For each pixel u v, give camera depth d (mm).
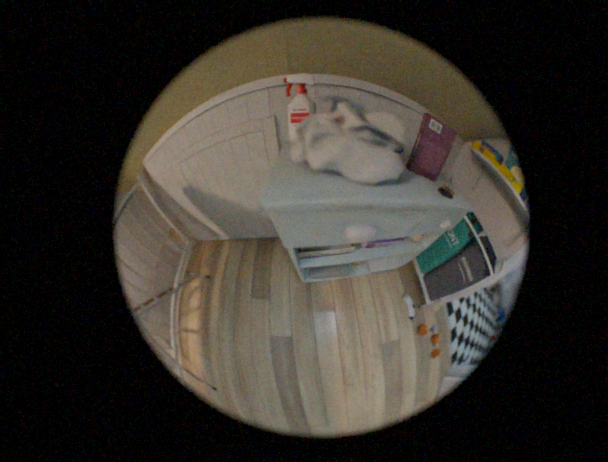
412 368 314
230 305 618
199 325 435
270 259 878
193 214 651
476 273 250
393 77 167
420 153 250
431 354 339
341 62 152
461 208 235
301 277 630
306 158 223
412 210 242
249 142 402
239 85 183
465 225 355
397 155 184
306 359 464
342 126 177
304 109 261
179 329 308
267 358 434
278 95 276
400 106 304
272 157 486
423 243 576
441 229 358
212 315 530
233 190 580
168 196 437
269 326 582
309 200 184
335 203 191
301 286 772
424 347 409
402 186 236
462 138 298
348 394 267
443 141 184
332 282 799
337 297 734
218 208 655
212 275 726
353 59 130
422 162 268
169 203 483
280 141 443
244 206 689
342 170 212
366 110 350
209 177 470
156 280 480
